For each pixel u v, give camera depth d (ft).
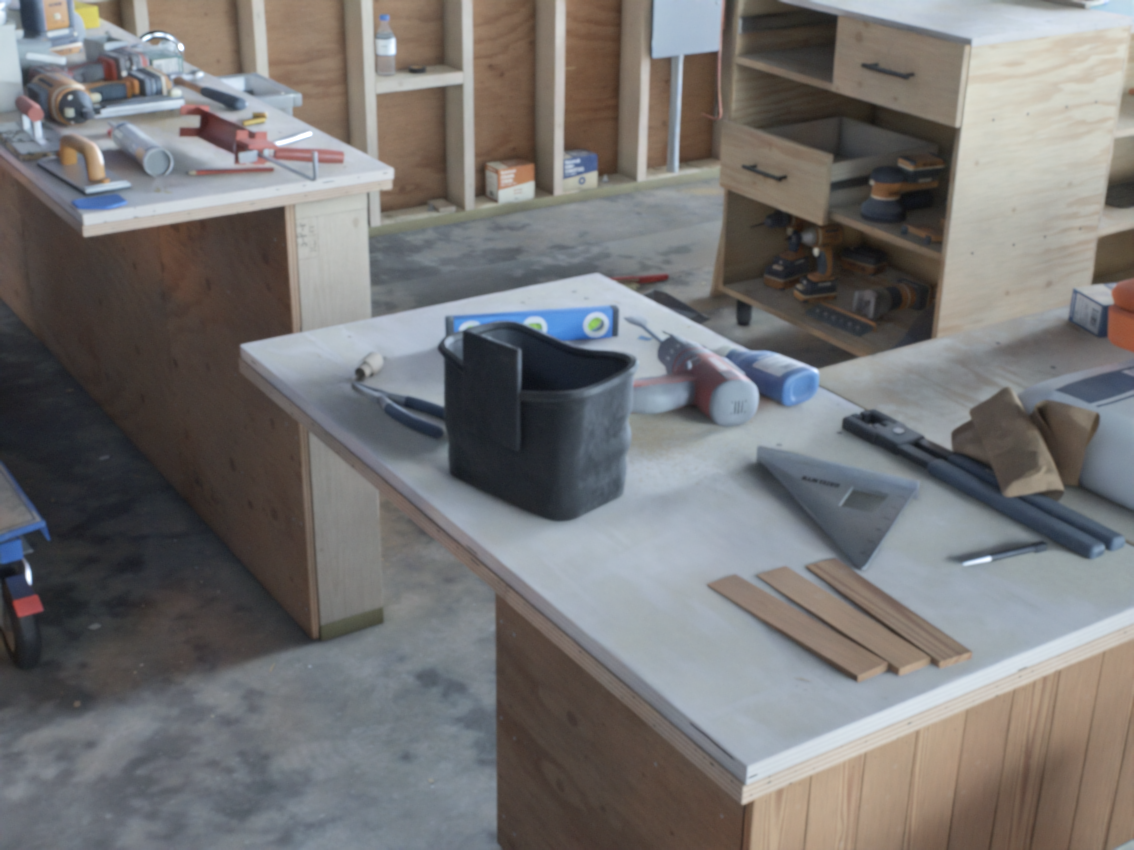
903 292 14.849
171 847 8.490
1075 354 6.757
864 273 15.943
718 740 4.209
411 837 8.591
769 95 15.044
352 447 5.910
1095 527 5.223
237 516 11.068
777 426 6.040
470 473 5.504
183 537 11.609
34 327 15.060
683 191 20.002
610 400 5.222
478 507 5.401
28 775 9.036
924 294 14.918
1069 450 5.524
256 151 9.084
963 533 5.281
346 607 10.359
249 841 8.543
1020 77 12.645
